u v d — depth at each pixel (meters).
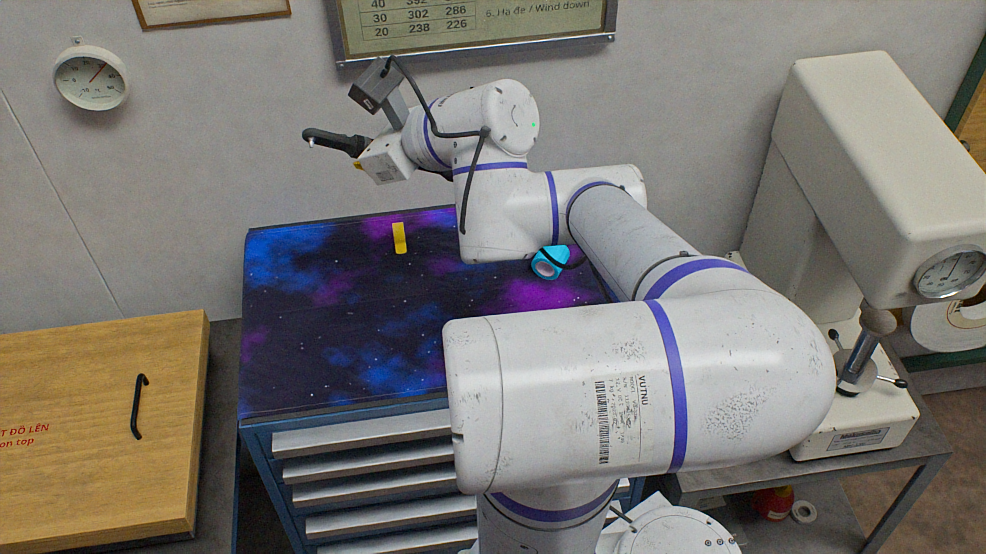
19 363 1.526
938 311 1.936
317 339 1.431
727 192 1.743
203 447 1.528
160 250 1.628
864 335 1.494
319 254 1.561
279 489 1.489
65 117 1.381
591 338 0.548
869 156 1.301
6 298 1.661
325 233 1.597
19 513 1.332
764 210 1.676
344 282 1.514
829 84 1.424
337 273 1.529
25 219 1.524
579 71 1.466
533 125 1.114
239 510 2.117
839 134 1.351
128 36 1.293
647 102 1.538
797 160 1.499
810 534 2.043
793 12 1.441
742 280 0.623
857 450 1.630
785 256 1.608
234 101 1.407
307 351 1.414
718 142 1.637
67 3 1.241
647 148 1.621
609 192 1.007
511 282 1.505
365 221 1.615
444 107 1.123
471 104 1.085
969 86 1.587
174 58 1.332
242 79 1.378
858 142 1.324
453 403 0.530
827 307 1.664
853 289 1.632
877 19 1.478
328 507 1.552
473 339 0.551
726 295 0.586
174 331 1.566
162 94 1.377
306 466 1.399
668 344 0.544
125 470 1.378
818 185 1.435
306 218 1.623
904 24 1.495
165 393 1.476
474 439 0.529
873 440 1.608
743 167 1.697
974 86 1.574
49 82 1.331
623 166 1.124
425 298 1.485
